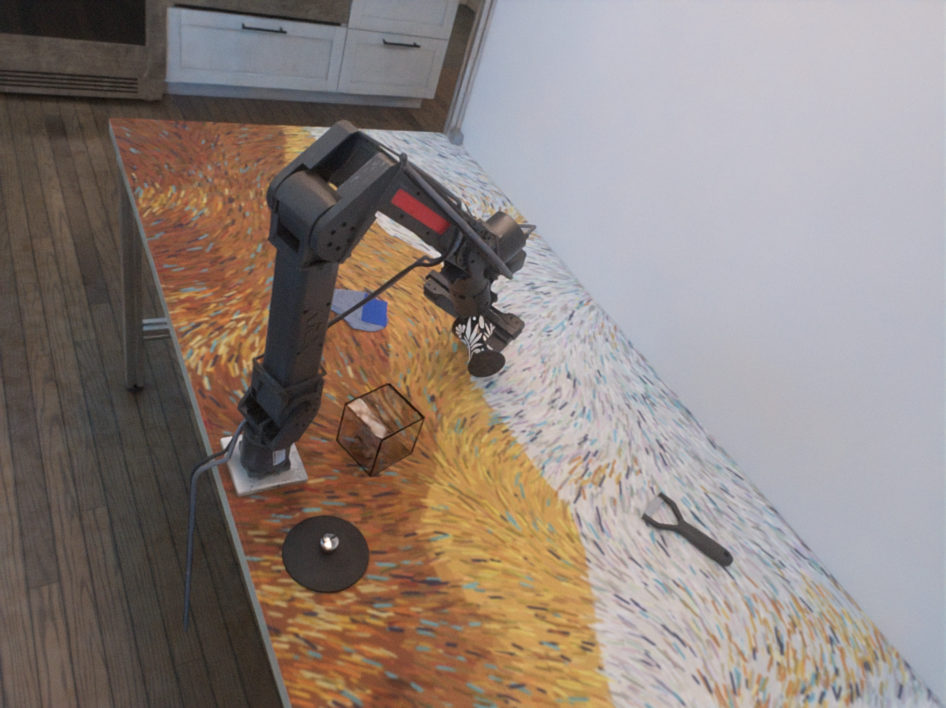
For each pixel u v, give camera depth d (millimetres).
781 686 899
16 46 2594
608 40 1323
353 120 3436
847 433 1018
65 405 1802
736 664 905
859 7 934
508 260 981
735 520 1093
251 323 1110
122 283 1675
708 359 1214
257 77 3134
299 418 843
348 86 3363
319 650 769
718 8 1115
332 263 713
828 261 1011
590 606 906
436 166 1672
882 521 990
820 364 1040
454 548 913
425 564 884
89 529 1584
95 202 2428
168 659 1433
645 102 1265
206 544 1636
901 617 983
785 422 1102
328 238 668
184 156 1402
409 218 765
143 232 1207
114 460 1727
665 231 1261
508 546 939
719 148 1144
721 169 1146
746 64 1085
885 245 942
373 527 902
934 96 871
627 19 1278
